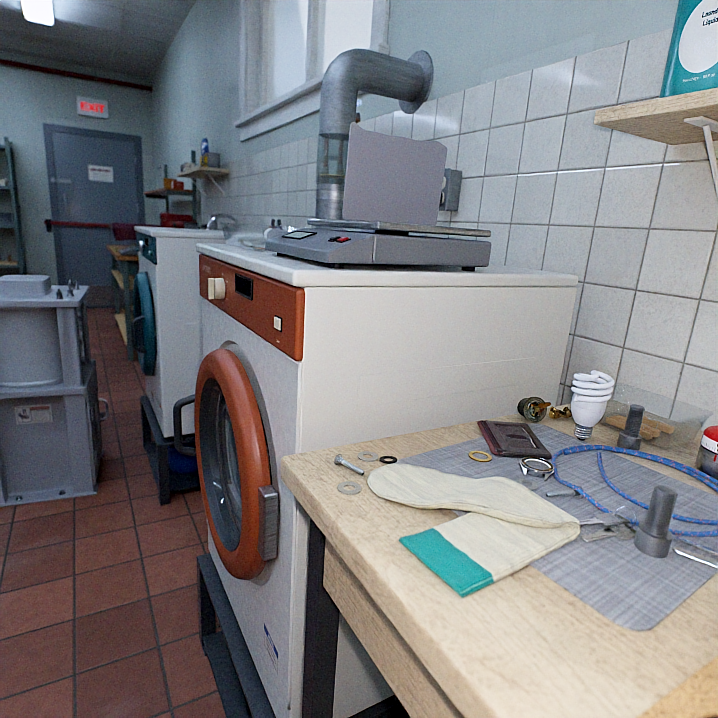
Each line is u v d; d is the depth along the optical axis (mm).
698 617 390
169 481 2163
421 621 368
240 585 1033
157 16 3922
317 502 520
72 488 2055
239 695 1208
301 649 791
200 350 1963
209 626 1373
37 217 5562
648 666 341
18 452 1990
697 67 640
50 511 1948
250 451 771
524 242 1111
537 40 1045
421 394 771
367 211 810
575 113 975
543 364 903
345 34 1943
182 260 1838
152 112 5799
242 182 2913
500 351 837
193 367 1967
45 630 1396
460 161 1273
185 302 1884
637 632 371
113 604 1508
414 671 439
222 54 3098
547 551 453
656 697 318
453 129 1286
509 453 647
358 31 1857
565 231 1015
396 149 804
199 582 1328
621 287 921
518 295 822
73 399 1961
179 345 1916
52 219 5635
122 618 1458
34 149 5385
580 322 1001
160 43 4526
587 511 532
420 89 1386
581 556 455
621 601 400
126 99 5683
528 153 1082
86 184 5712
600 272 954
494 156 1169
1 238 5449
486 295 785
